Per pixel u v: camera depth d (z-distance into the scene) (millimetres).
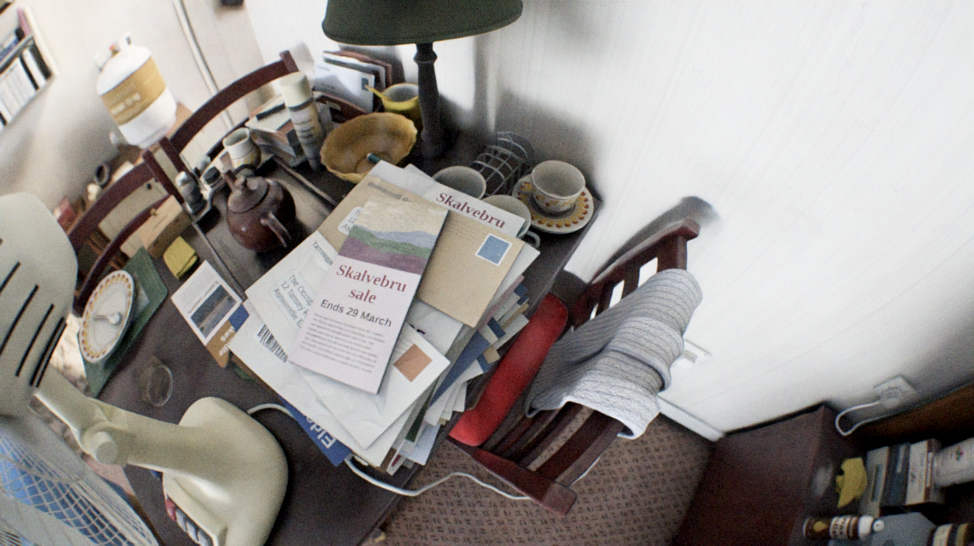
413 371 301
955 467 235
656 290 435
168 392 374
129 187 508
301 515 329
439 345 322
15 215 62
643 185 570
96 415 142
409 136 602
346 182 612
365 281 335
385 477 372
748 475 746
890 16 155
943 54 126
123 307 413
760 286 555
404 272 342
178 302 444
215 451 286
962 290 242
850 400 558
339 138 594
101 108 836
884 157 267
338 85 673
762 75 322
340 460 262
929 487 280
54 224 97
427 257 352
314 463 368
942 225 237
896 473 393
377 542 820
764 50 298
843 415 601
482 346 395
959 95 135
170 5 882
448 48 569
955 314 267
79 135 774
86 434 124
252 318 314
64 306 106
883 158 269
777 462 664
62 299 103
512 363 733
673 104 432
